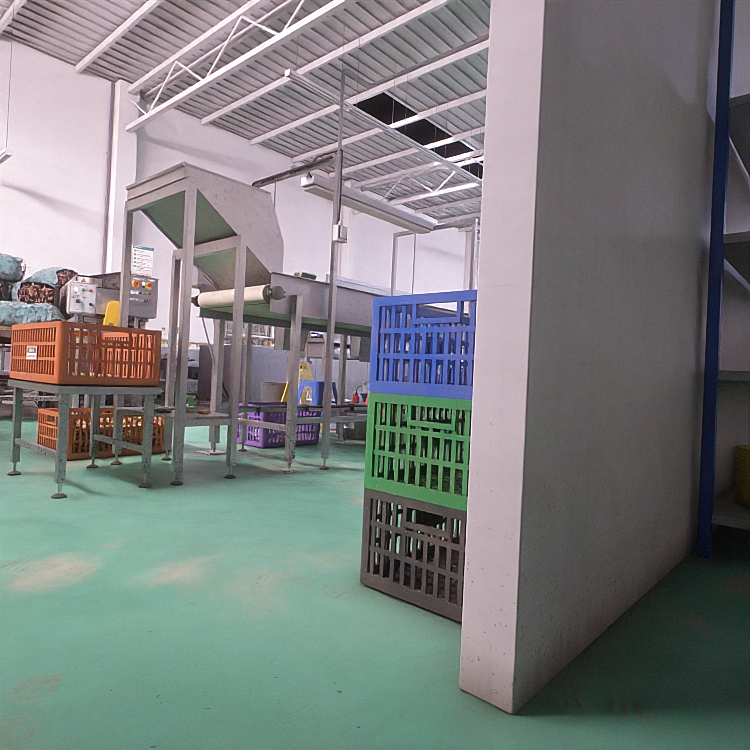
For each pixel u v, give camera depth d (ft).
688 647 3.580
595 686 3.063
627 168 3.801
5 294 19.273
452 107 35.482
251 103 37.264
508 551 2.804
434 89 34.282
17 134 31.185
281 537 5.530
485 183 2.973
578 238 3.191
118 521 5.819
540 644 2.973
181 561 4.716
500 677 2.808
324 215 49.040
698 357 5.650
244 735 2.514
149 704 2.710
